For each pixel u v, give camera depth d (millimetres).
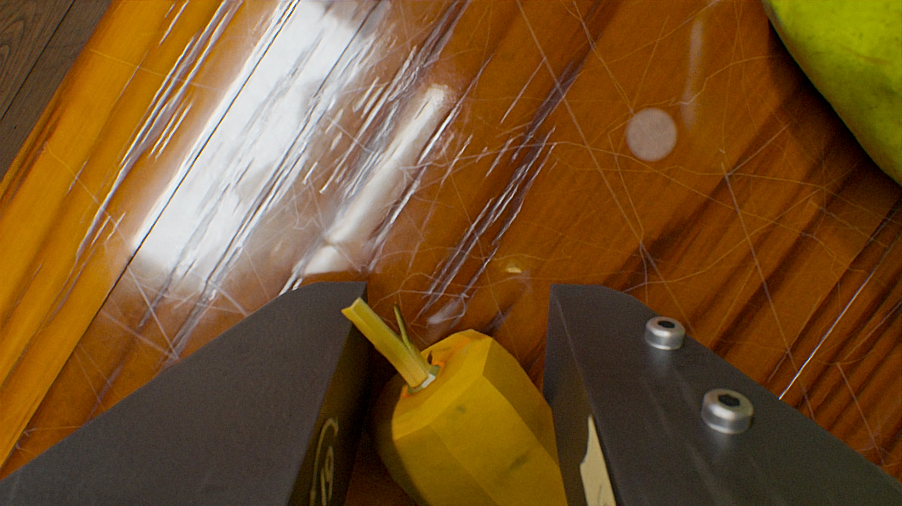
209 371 87
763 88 126
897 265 133
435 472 99
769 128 127
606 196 127
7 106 1086
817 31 101
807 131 128
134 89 119
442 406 98
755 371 134
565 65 123
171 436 73
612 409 79
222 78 120
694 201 128
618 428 76
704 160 127
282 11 119
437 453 98
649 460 70
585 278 129
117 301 124
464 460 98
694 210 128
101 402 127
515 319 129
